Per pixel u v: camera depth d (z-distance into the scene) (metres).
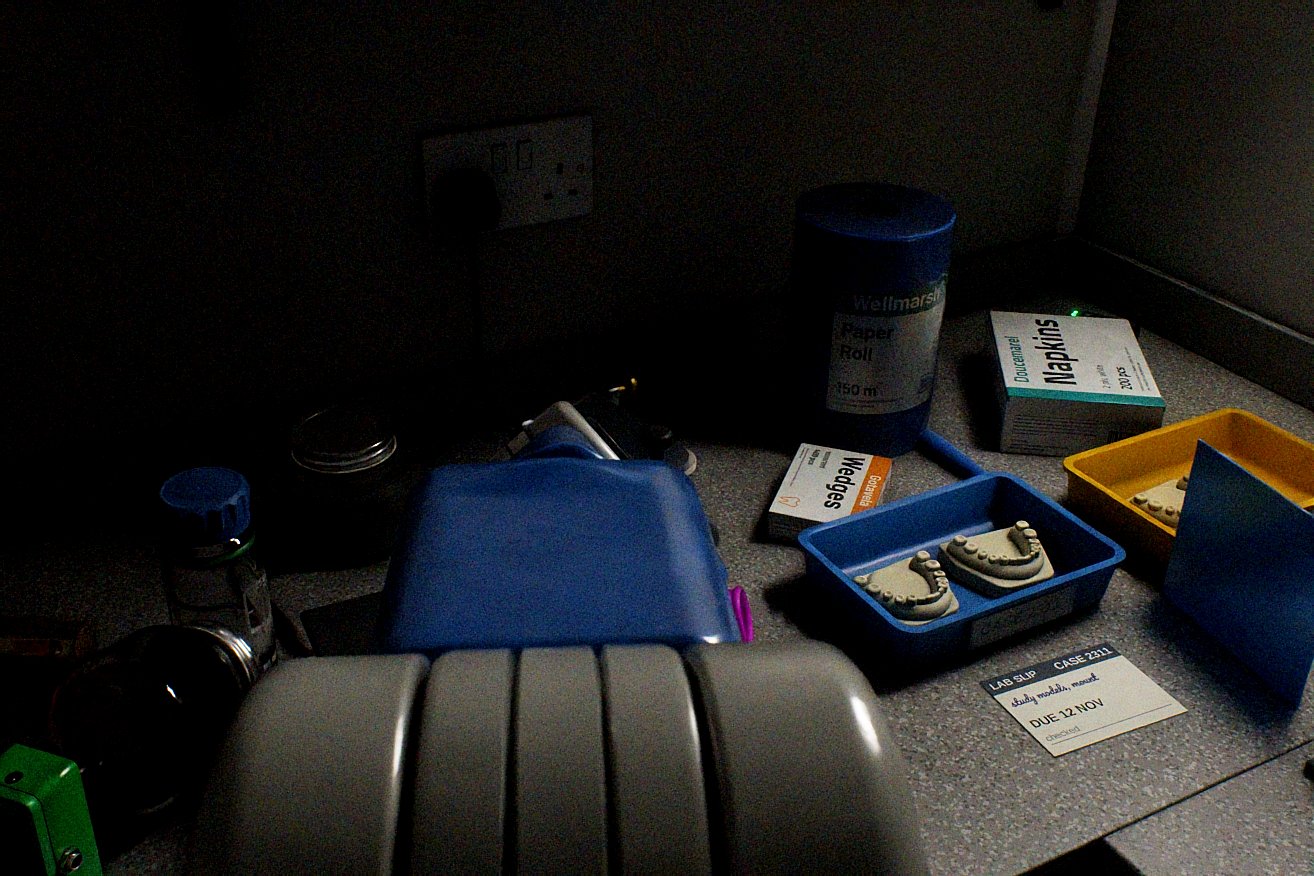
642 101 1.127
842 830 0.168
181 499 0.811
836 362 1.104
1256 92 1.225
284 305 1.051
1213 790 0.816
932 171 1.317
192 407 1.050
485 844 0.165
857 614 0.924
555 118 1.089
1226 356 1.299
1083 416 1.131
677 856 0.165
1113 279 1.400
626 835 0.166
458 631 0.232
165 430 1.048
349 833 0.165
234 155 0.983
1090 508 1.051
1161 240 1.352
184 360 1.031
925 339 1.104
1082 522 0.989
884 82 1.242
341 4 0.974
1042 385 1.147
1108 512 1.034
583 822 0.167
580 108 1.102
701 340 1.253
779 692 0.186
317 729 0.178
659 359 1.238
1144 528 1.005
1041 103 1.348
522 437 0.537
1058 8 1.305
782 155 1.221
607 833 0.167
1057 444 1.147
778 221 1.251
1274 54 1.202
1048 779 0.820
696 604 0.243
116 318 0.993
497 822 0.167
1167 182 1.331
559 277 1.161
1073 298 1.442
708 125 1.169
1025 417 1.139
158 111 0.945
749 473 1.120
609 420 1.031
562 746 0.176
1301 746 0.852
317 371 1.089
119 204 0.959
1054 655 0.922
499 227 1.103
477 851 0.164
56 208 0.941
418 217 1.074
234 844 0.164
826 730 0.179
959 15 1.250
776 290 1.285
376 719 0.179
